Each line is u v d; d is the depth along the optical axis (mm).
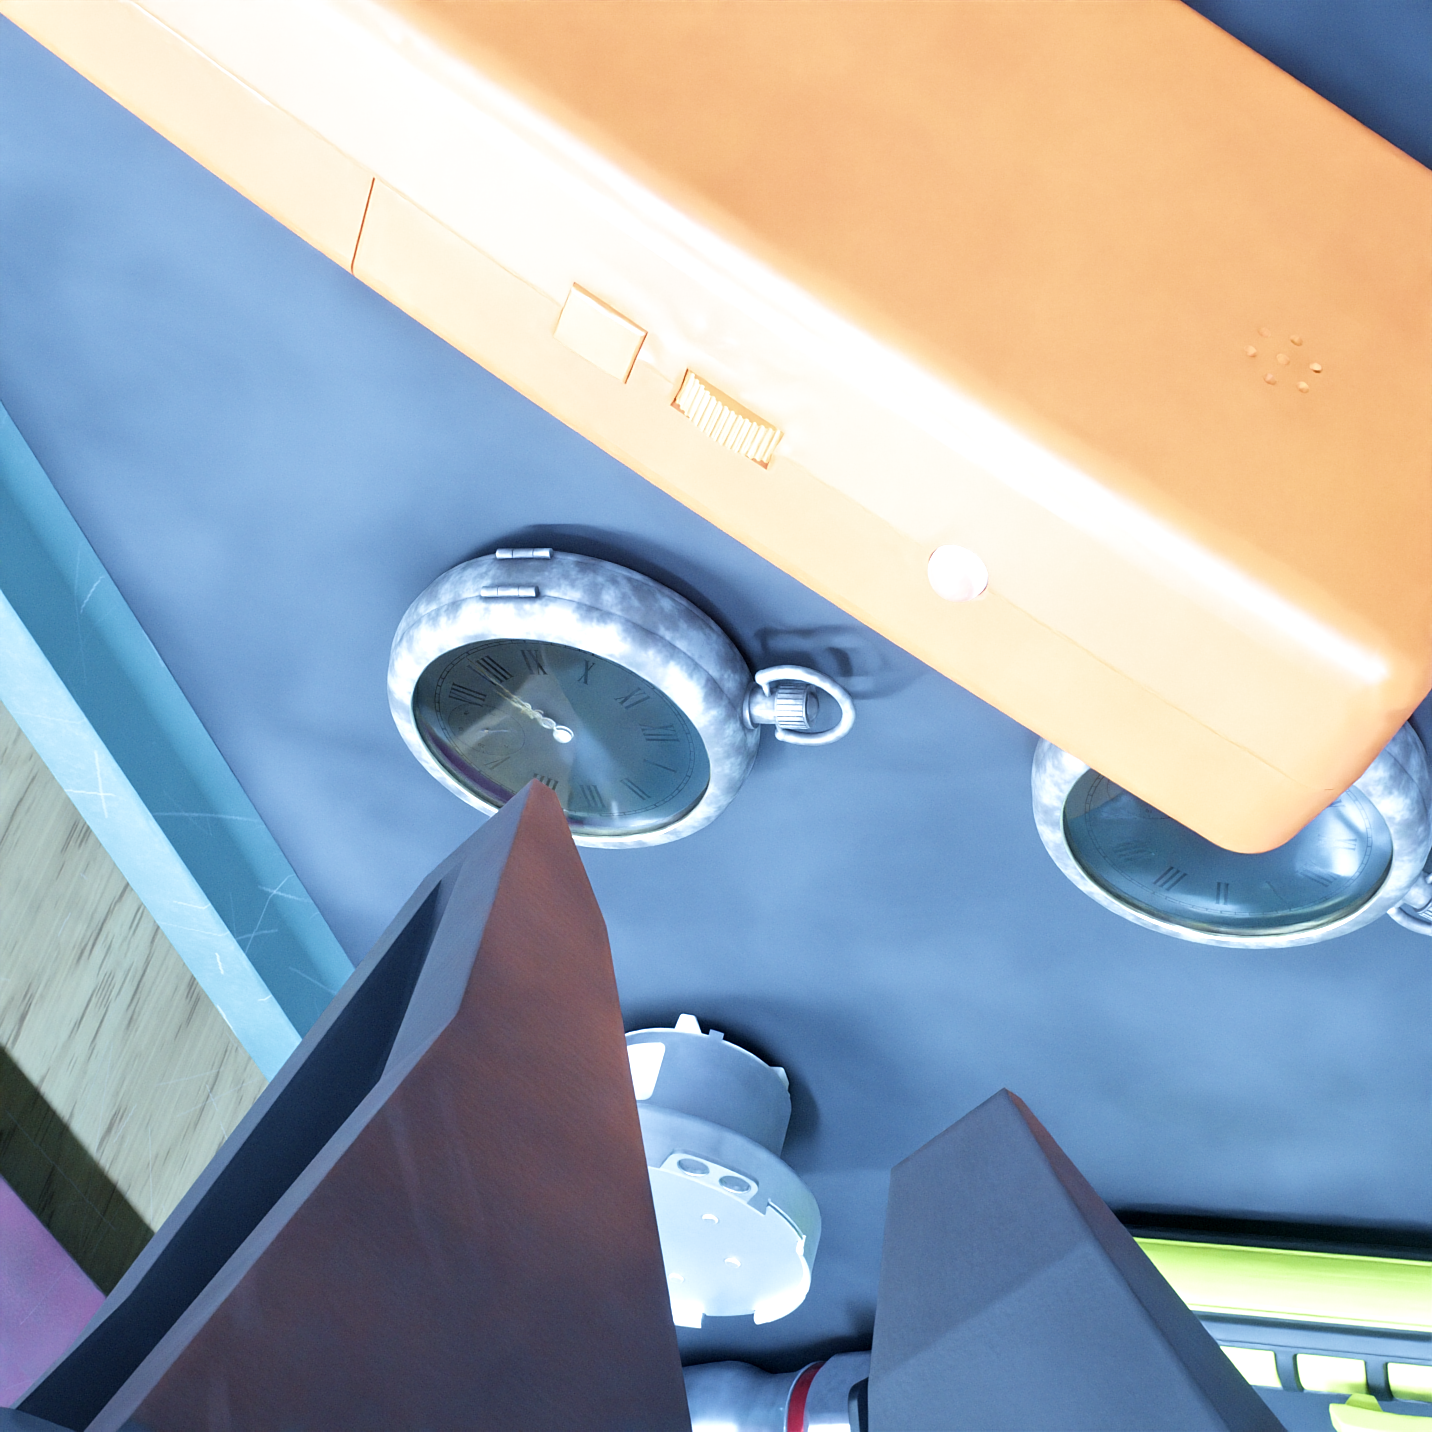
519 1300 90
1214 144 232
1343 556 208
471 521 337
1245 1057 388
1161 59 236
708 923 395
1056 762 324
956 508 211
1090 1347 144
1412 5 248
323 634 363
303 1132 131
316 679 371
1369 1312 401
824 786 362
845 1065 416
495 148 211
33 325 329
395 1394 79
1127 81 233
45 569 358
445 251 221
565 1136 106
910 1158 165
